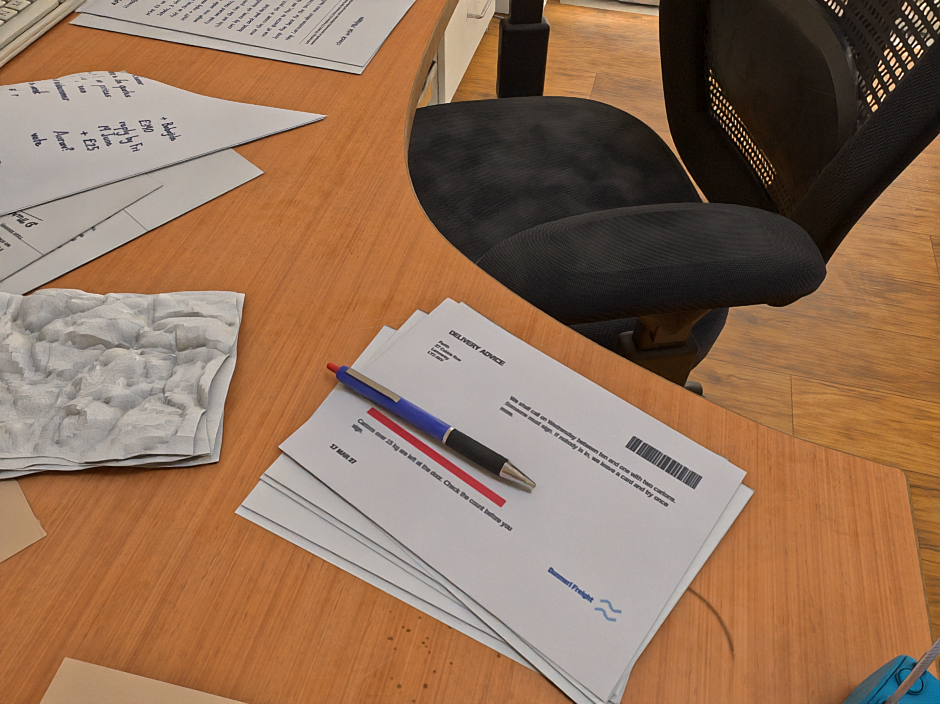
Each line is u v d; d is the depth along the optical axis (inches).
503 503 15.11
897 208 67.32
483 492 15.26
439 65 68.59
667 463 15.80
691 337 25.77
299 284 19.29
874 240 64.43
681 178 36.00
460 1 69.33
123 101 23.41
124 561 14.33
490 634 13.50
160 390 16.46
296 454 15.76
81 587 13.99
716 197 38.47
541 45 41.09
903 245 64.06
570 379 17.22
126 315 17.67
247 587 14.03
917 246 64.01
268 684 12.92
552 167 36.95
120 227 20.51
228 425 16.40
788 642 13.57
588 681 12.90
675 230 22.09
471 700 12.81
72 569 14.21
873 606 14.04
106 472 15.58
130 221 20.68
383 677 13.03
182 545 14.56
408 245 20.35
